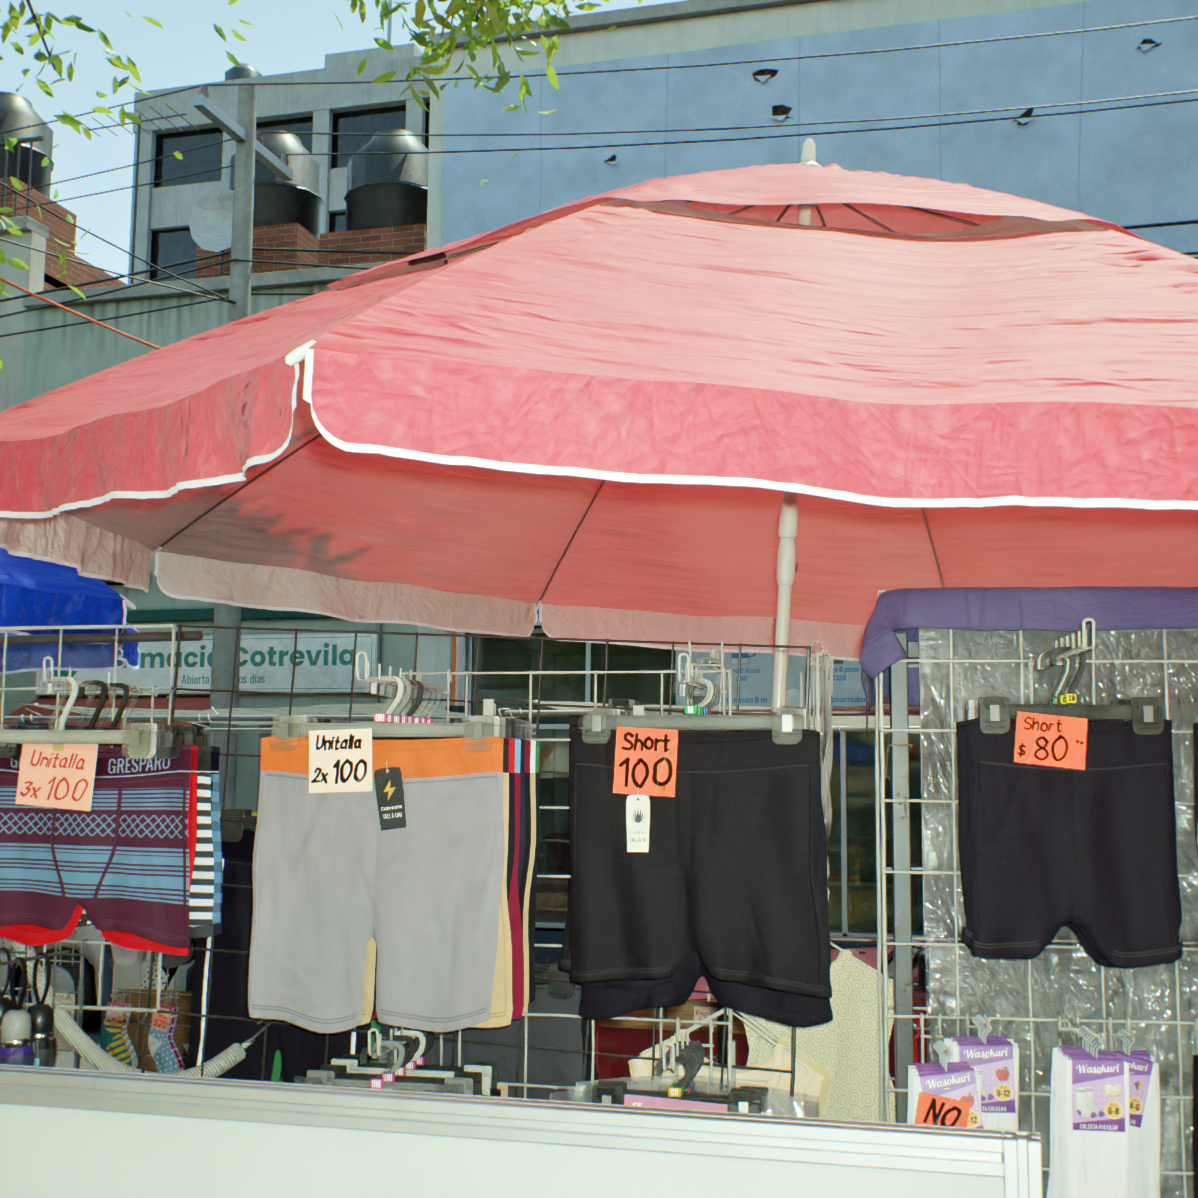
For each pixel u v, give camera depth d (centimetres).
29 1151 196.6
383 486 346.2
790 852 197.5
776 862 198.0
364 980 204.5
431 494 354.0
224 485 322.5
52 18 462.2
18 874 225.2
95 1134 194.4
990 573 382.1
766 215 294.8
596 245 181.0
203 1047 231.0
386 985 200.0
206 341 234.2
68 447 191.4
